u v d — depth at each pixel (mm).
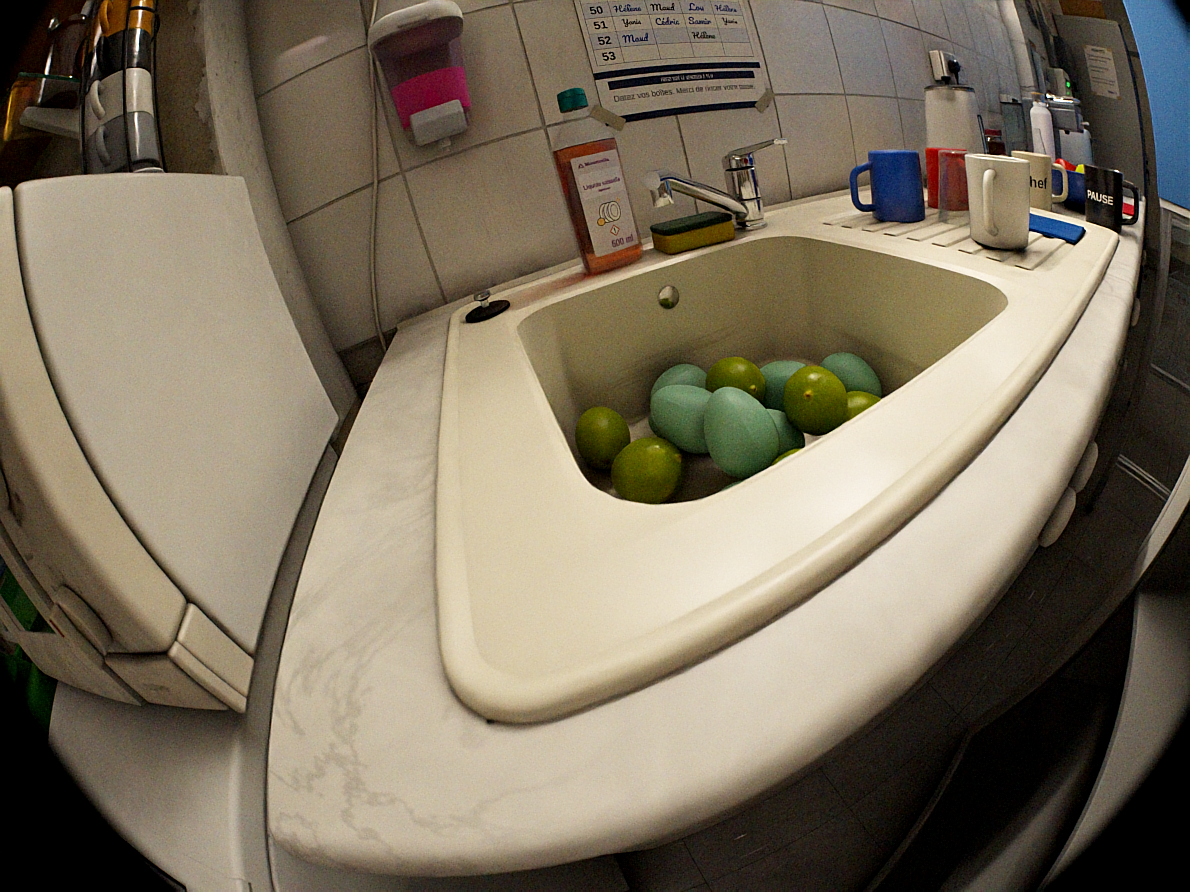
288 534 220
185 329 168
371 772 74
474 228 538
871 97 653
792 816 425
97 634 50
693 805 65
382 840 52
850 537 114
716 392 336
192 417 160
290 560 234
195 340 177
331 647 120
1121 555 437
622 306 475
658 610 116
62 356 64
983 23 672
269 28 316
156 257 143
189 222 180
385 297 529
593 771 76
